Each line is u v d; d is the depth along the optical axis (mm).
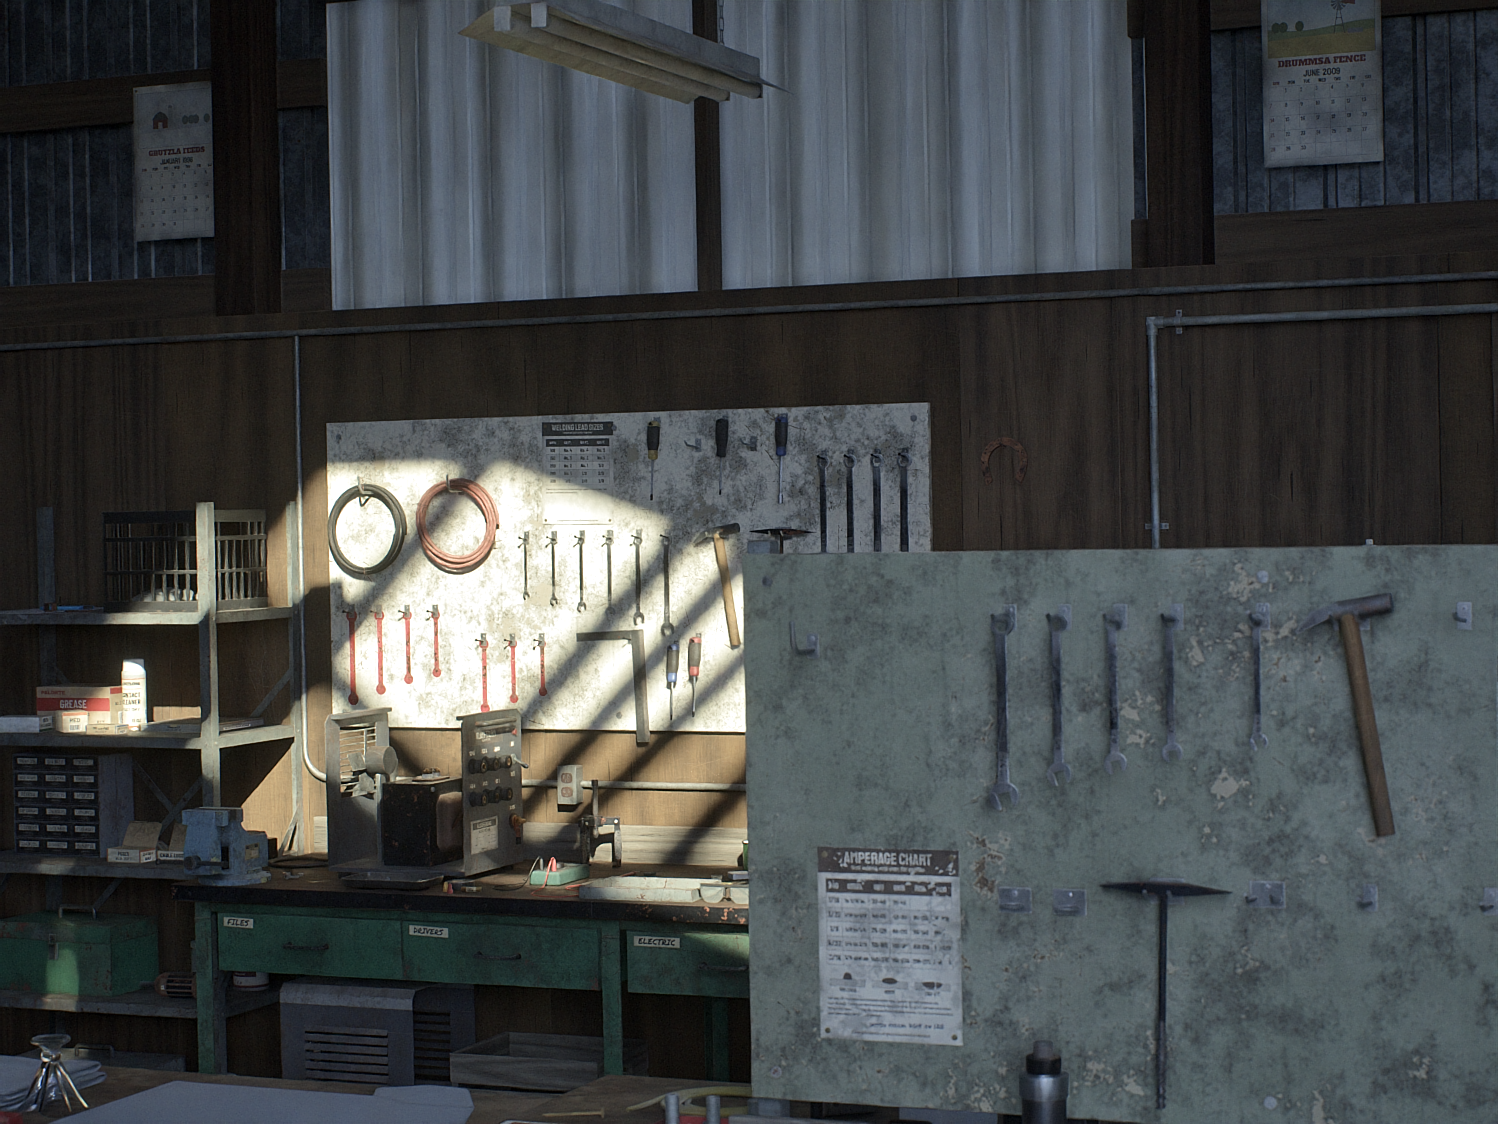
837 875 4108
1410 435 6885
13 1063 5346
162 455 8277
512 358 7827
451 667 7895
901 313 7385
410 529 7936
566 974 7038
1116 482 7172
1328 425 6962
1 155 8708
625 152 7892
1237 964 3886
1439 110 7028
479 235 8074
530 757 7832
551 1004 7823
